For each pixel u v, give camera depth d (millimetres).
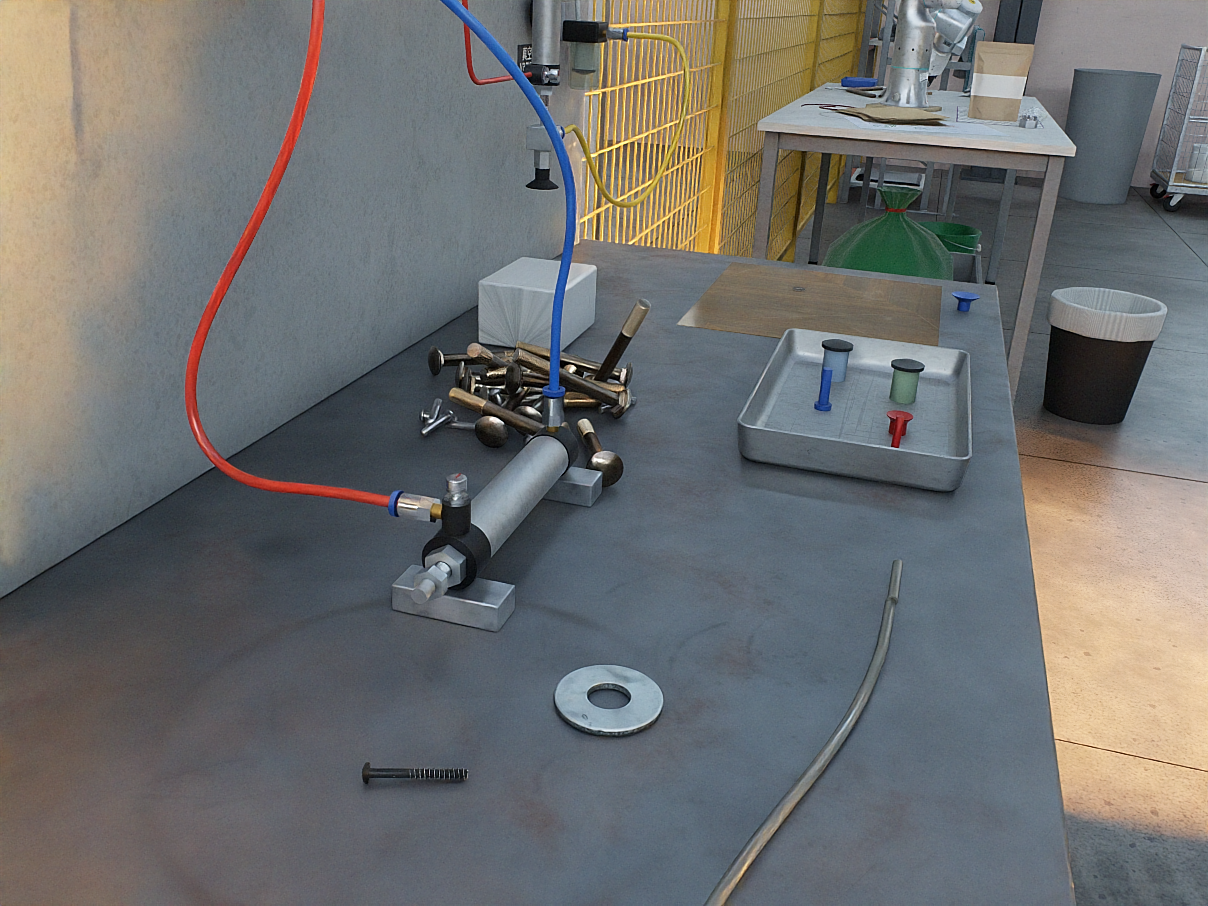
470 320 1063
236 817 425
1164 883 1503
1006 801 454
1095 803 1648
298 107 543
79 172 565
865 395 903
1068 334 3118
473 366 936
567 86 1269
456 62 975
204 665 516
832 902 399
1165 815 1631
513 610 573
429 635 549
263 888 392
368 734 475
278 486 581
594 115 3437
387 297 919
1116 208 6733
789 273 1305
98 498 618
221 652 527
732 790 453
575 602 585
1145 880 1506
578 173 1360
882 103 3619
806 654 549
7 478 552
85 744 460
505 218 1148
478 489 710
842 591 610
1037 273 3025
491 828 426
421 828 424
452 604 556
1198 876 1518
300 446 760
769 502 712
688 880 406
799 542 662
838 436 815
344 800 436
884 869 415
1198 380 3604
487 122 1063
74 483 598
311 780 446
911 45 3509
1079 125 6786
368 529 651
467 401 778
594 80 3397
